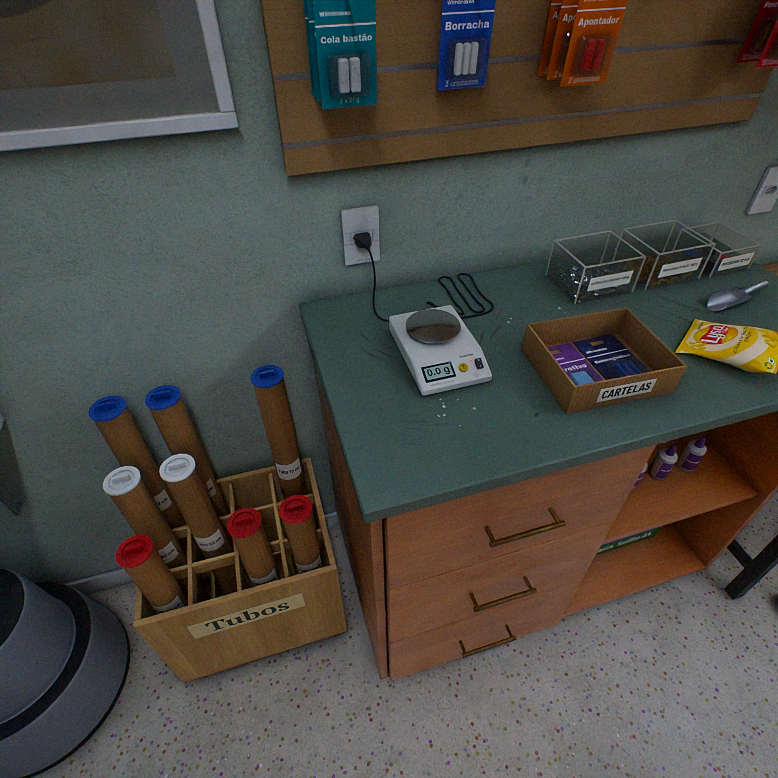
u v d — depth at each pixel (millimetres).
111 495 993
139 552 995
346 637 1428
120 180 827
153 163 825
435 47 814
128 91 743
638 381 806
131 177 829
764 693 1318
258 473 1354
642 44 910
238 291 1021
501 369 898
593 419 809
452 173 989
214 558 1189
